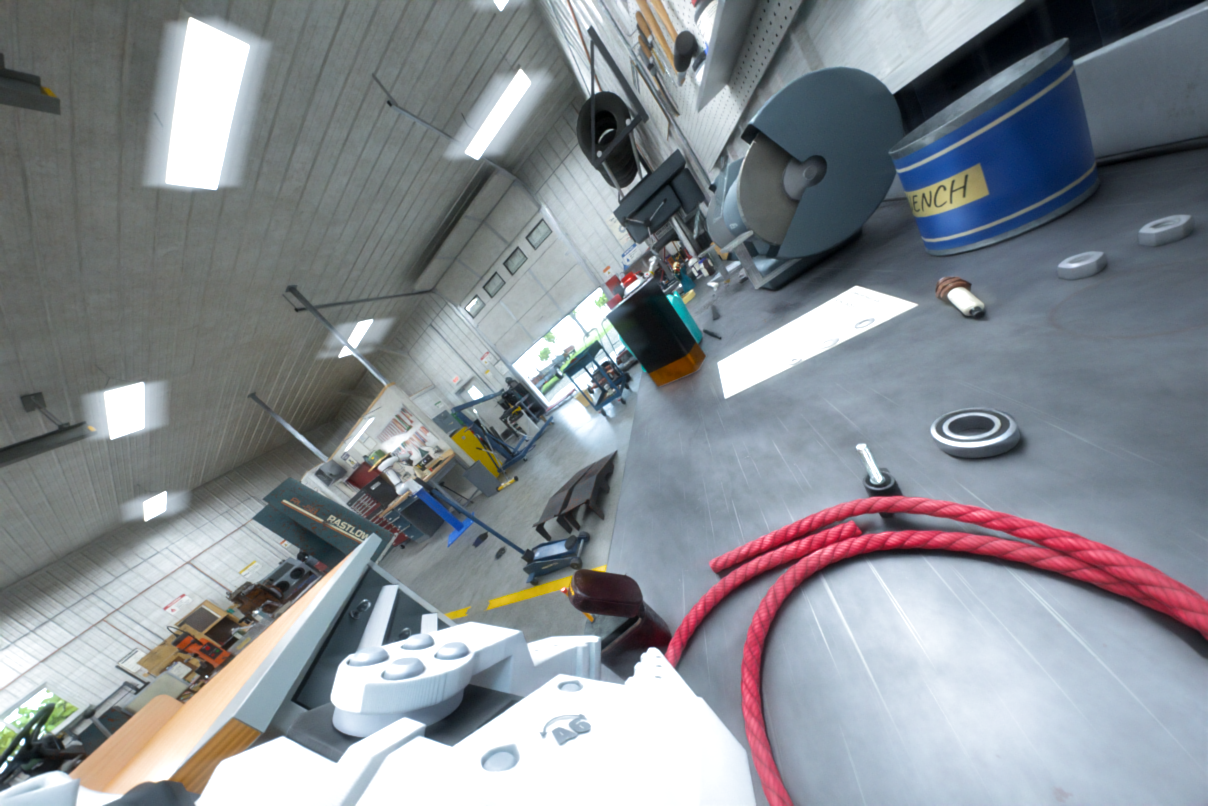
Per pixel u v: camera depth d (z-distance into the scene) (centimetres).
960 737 9.5
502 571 236.1
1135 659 8.1
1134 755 7.0
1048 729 8.4
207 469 646.0
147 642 520.5
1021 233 26.0
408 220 465.2
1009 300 21.8
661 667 7.9
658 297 52.5
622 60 167.2
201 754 30.3
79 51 141.4
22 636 418.6
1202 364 11.6
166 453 491.0
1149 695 7.5
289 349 516.9
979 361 19.9
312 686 48.5
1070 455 13.0
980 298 23.9
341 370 737.6
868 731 11.1
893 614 13.3
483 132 364.9
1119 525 10.4
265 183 275.7
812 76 36.8
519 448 625.4
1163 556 9.1
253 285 357.8
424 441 478.1
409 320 749.3
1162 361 12.8
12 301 200.3
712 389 44.9
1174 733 6.7
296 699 44.6
